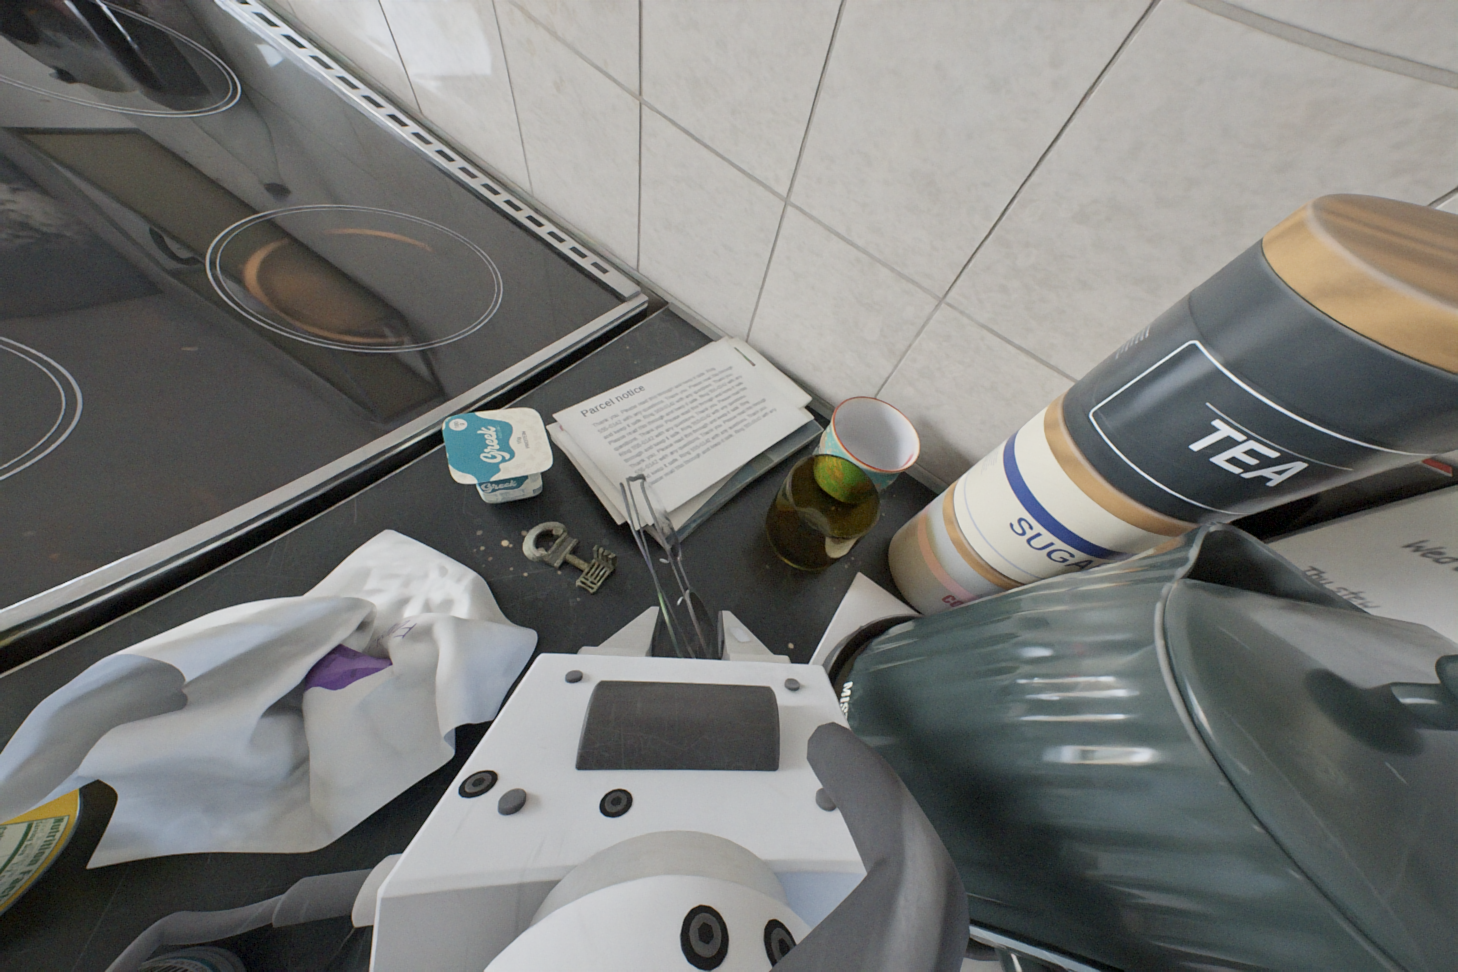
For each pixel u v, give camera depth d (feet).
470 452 1.058
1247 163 0.841
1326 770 0.433
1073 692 0.551
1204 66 0.807
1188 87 0.823
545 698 0.502
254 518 1.007
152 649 0.666
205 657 0.703
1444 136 0.768
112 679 0.701
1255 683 0.466
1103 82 0.859
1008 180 0.991
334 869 0.821
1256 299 0.637
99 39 1.560
